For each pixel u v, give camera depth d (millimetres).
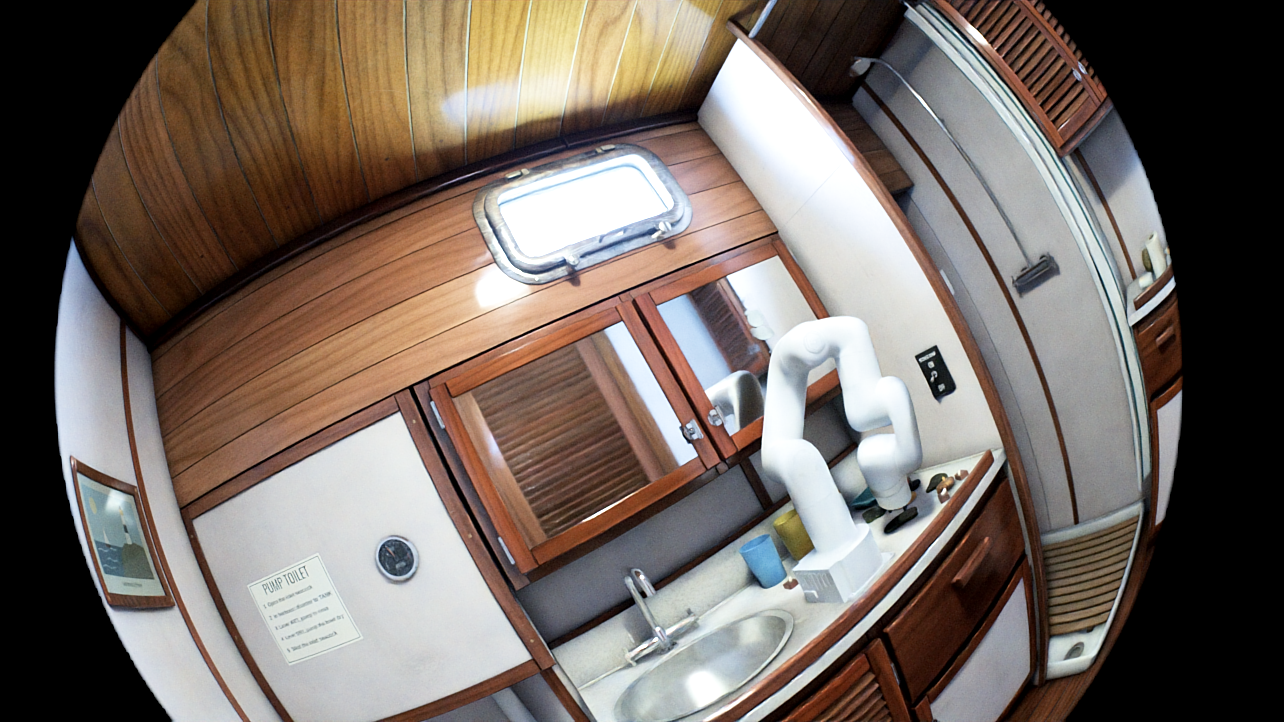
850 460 1236
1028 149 805
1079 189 788
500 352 949
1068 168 798
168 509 616
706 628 956
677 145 1208
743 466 1167
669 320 1034
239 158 603
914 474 1075
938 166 1328
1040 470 1322
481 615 800
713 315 1063
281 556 728
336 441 820
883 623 651
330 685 672
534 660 791
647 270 1072
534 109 980
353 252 930
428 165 962
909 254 879
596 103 1059
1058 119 615
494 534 850
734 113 1123
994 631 682
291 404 814
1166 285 378
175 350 755
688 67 1071
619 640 978
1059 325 1099
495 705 881
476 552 827
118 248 460
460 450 859
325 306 884
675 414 977
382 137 811
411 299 933
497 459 875
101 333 457
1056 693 530
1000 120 990
